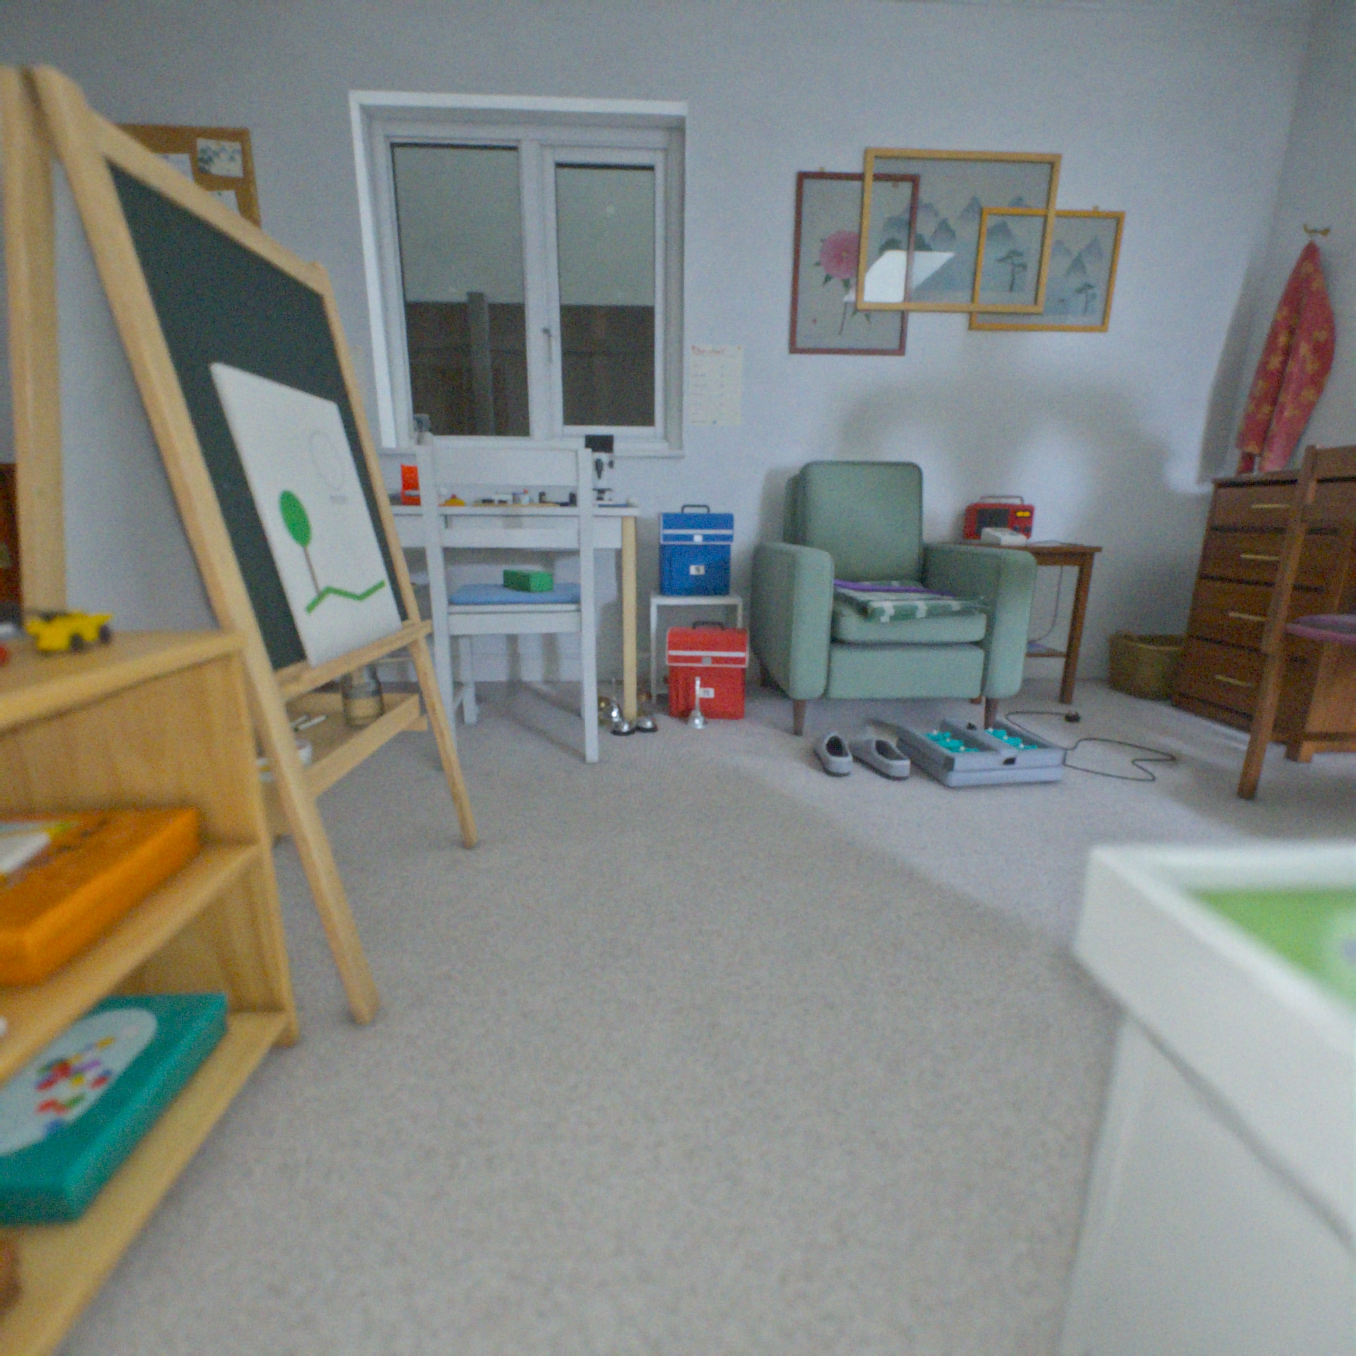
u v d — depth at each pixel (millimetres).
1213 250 2562
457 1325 574
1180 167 2488
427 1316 581
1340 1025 278
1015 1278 613
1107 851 422
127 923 641
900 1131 759
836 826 1513
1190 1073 386
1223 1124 364
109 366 812
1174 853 420
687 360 2572
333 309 1165
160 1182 636
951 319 2579
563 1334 569
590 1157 726
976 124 2424
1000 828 1508
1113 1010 950
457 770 1376
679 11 2302
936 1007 953
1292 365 2381
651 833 1473
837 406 2637
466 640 2176
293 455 951
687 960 1051
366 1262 622
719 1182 700
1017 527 2640
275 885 830
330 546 1005
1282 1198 331
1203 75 2419
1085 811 1600
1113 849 425
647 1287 604
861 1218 665
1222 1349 366
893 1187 696
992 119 2423
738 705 2291
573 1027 911
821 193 2451
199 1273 613
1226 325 2630
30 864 643
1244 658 2201
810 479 2440
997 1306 591
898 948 1084
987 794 1695
